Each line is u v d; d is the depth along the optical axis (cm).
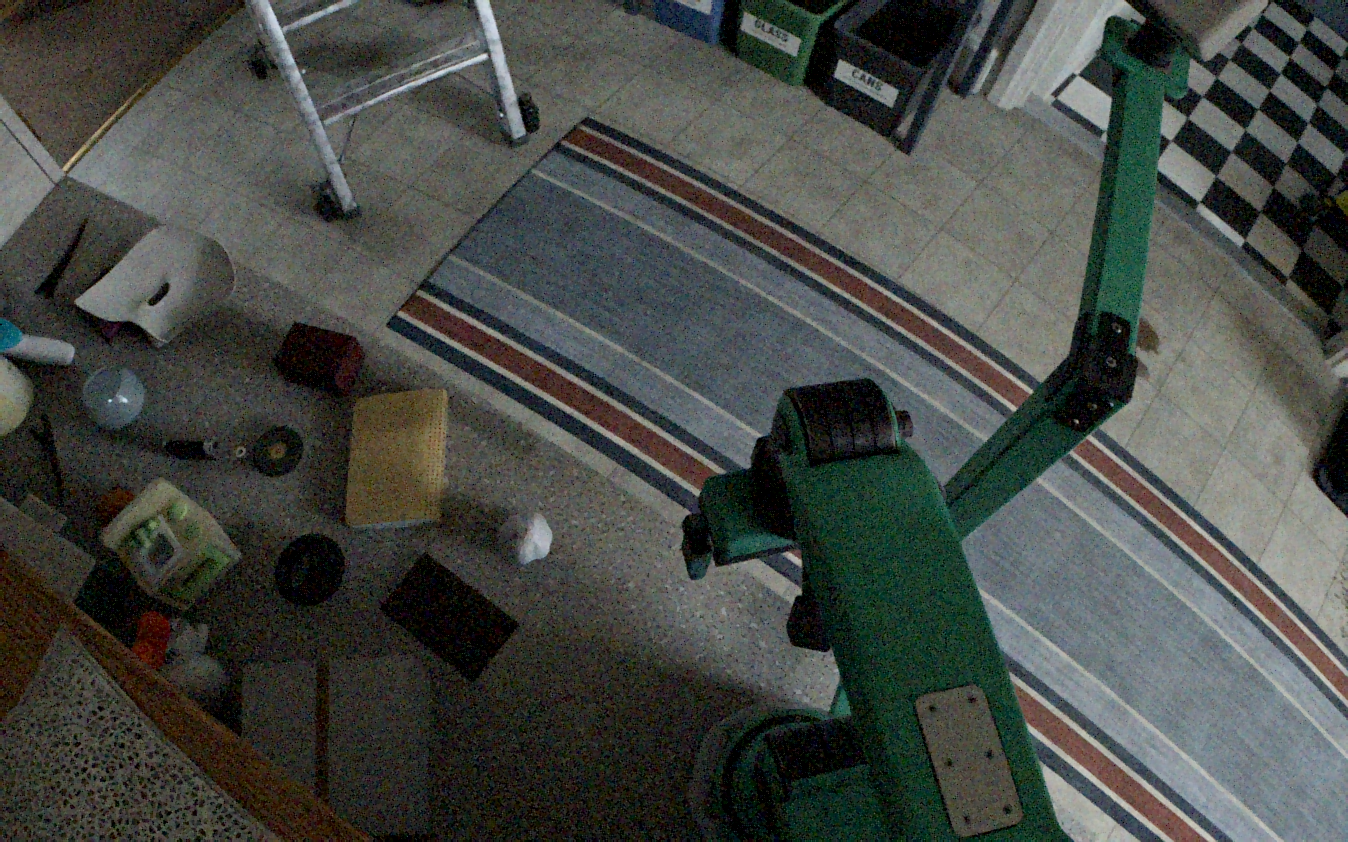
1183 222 191.6
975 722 42.1
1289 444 193.9
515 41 179.4
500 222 179.8
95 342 88.8
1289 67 195.2
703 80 182.8
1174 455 191.4
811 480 44.9
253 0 115.2
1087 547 189.4
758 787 73.3
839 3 155.8
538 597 93.1
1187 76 45.6
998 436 58.7
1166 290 191.3
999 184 188.1
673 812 94.3
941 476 187.1
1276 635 193.1
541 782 93.3
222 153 174.6
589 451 182.3
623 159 181.5
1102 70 190.0
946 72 153.8
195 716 49.3
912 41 177.2
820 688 95.2
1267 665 193.0
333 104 148.6
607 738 93.7
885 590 43.5
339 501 91.5
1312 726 194.1
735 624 94.5
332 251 177.6
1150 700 190.7
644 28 181.6
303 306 90.7
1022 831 41.3
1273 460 193.5
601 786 93.8
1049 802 41.7
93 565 80.0
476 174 179.5
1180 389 191.5
